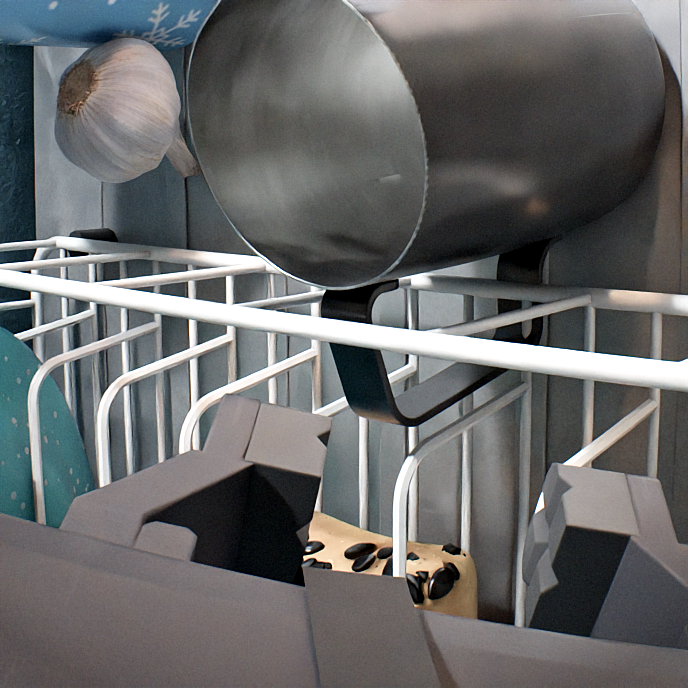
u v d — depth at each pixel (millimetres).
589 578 135
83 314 501
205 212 488
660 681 94
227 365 482
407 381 418
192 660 88
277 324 301
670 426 348
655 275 351
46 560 95
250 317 309
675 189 346
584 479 143
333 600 97
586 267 368
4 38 425
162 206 507
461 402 402
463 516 373
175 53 496
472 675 92
